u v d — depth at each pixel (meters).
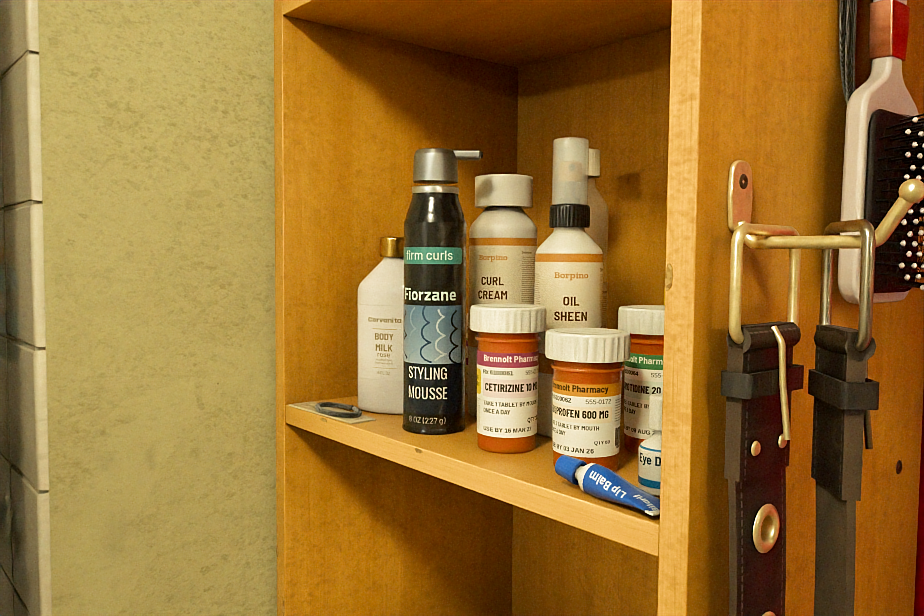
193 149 0.641
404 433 0.561
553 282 0.540
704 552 0.368
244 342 0.678
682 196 0.355
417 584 0.768
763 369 0.357
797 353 0.416
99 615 0.612
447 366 0.556
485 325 0.499
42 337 0.577
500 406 0.502
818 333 0.348
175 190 0.634
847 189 0.410
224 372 0.668
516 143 0.824
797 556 0.428
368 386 0.631
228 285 0.666
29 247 0.576
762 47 0.379
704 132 0.351
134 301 0.617
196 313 0.650
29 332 0.584
